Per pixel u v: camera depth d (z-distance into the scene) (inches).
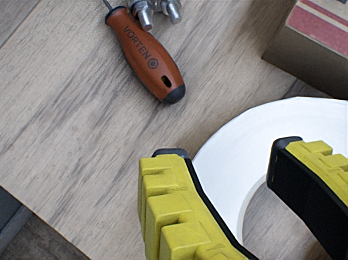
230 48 12.80
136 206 12.29
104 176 12.40
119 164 12.44
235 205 10.21
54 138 12.54
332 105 10.45
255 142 10.36
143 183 5.76
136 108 12.62
